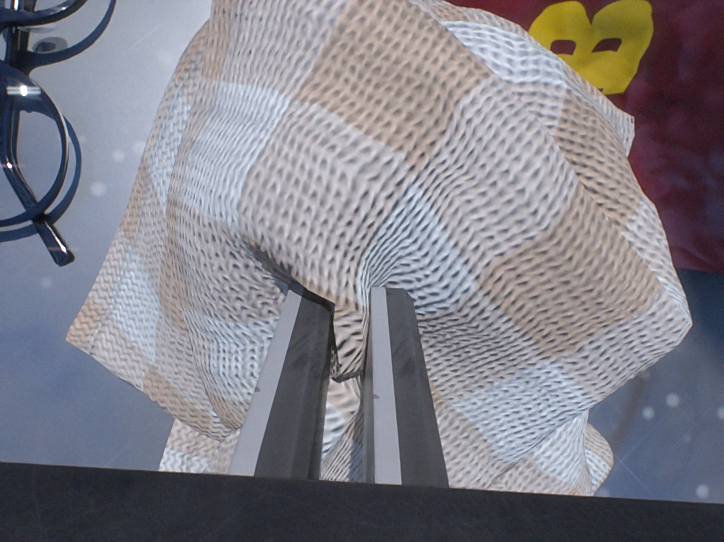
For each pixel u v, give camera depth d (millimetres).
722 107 138
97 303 165
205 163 101
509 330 103
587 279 96
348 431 118
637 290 96
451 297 100
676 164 156
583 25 127
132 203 154
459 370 116
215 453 126
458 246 95
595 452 170
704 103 138
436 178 90
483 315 101
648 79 136
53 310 179
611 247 94
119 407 178
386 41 87
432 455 59
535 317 100
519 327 102
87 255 181
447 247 95
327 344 89
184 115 124
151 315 151
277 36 95
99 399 178
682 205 166
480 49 101
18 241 180
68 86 185
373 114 84
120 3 189
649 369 195
